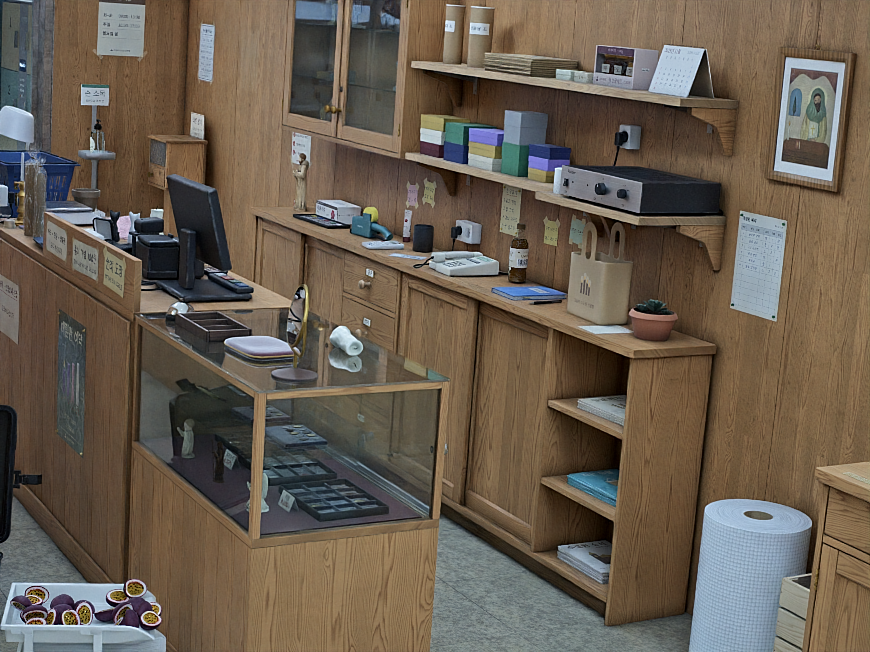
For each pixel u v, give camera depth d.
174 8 8.616
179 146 8.271
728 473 4.805
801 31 4.448
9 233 5.710
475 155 5.694
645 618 4.918
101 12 8.423
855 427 4.324
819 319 4.432
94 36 8.433
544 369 5.179
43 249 5.290
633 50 4.897
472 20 5.727
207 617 4.068
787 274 4.541
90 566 4.875
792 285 4.524
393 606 4.025
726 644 4.354
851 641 3.489
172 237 5.044
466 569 5.263
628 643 4.731
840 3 4.308
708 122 4.664
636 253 5.171
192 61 8.631
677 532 4.908
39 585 4.129
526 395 5.281
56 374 5.165
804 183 4.438
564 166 4.940
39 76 8.424
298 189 7.098
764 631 4.326
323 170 7.225
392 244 6.221
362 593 3.971
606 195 4.751
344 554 3.921
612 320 4.997
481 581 5.162
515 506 5.368
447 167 5.791
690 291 4.933
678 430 4.823
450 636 4.693
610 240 5.104
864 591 3.449
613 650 4.671
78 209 5.962
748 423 4.715
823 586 3.549
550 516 5.208
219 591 3.985
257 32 7.832
